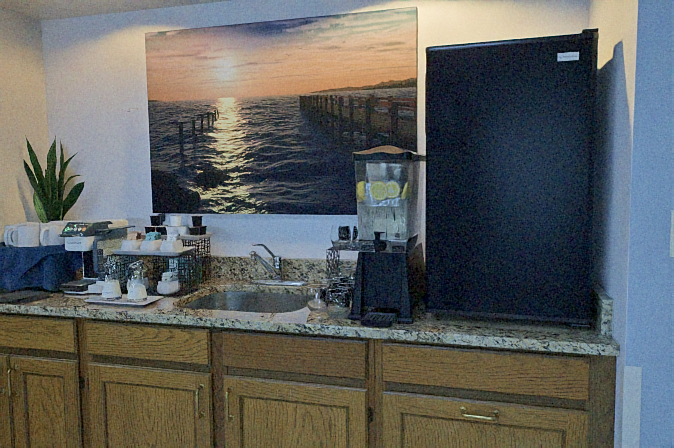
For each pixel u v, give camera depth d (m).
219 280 2.402
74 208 2.660
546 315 1.587
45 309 1.947
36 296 2.066
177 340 1.829
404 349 1.615
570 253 1.553
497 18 2.053
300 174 2.283
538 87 1.541
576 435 1.501
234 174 2.367
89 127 2.596
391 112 2.155
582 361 1.480
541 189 1.562
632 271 1.361
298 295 2.236
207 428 1.826
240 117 2.336
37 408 2.021
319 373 1.697
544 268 1.577
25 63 2.535
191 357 1.820
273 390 1.746
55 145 2.579
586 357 1.487
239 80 2.323
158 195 2.480
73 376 1.962
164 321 1.815
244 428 1.797
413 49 2.110
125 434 1.922
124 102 2.531
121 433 1.926
